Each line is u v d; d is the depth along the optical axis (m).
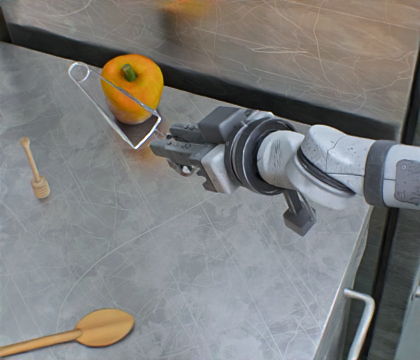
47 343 1.034
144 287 1.079
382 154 0.695
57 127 1.229
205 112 1.231
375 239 1.406
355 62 1.110
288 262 1.089
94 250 1.112
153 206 1.146
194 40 1.194
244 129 0.799
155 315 1.057
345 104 1.180
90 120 1.233
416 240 1.370
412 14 1.012
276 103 1.233
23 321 1.061
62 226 1.135
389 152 0.697
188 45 1.207
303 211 0.842
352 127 1.211
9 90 1.272
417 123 1.162
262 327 1.041
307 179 0.720
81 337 1.037
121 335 1.037
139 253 1.107
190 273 1.087
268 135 0.784
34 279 1.093
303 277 1.076
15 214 1.149
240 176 0.791
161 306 1.063
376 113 1.170
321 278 1.074
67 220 1.140
